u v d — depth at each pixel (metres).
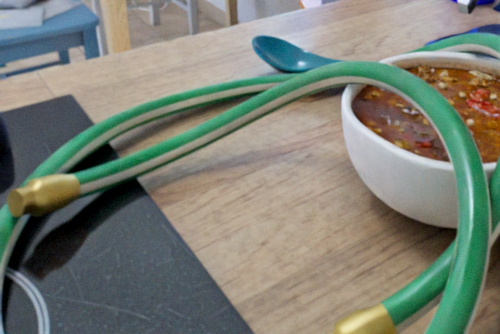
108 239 0.341
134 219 0.356
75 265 0.323
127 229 0.348
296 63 0.542
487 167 0.316
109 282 0.313
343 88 0.517
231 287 0.320
